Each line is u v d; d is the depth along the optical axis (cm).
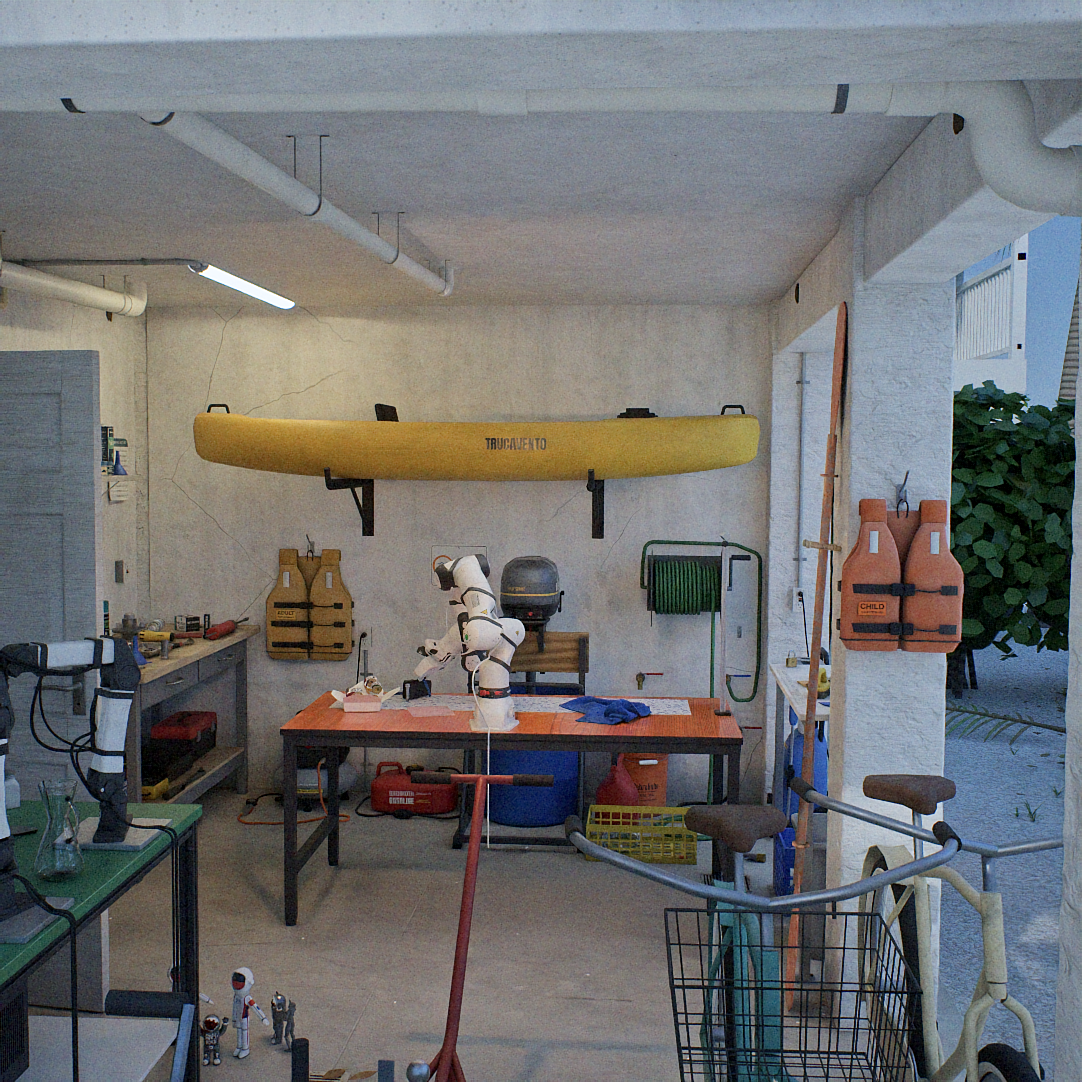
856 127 289.5
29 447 383.5
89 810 324.3
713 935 328.7
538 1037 375.6
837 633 389.5
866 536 363.1
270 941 448.9
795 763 569.6
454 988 315.7
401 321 635.6
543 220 404.7
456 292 581.8
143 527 647.0
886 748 374.8
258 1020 385.9
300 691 651.7
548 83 173.4
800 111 182.9
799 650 611.8
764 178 342.5
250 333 642.6
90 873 275.4
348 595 642.8
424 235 433.2
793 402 604.9
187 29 156.7
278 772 621.8
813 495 606.8
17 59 163.8
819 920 432.4
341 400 640.7
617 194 364.3
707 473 627.1
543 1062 360.1
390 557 643.4
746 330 621.2
